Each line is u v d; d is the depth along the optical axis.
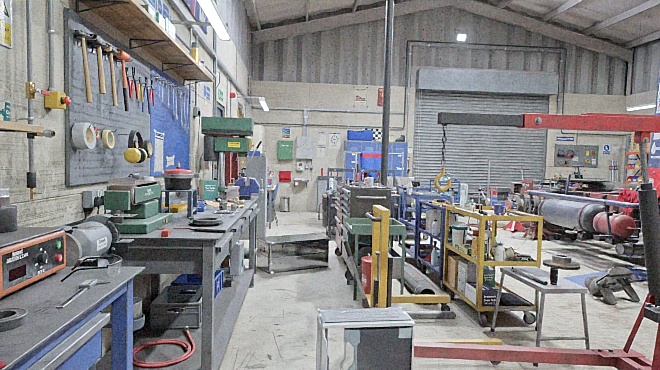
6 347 0.841
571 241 7.581
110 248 1.868
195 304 2.781
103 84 2.208
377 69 11.078
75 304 1.091
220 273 3.524
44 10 1.829
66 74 1.989
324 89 10.956
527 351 2.589
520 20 11.174
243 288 3.700
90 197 2.190
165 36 2.680
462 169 11.459
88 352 1.142
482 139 11.469
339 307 3.823
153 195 2.376
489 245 3.601
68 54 1.985
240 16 8.603
